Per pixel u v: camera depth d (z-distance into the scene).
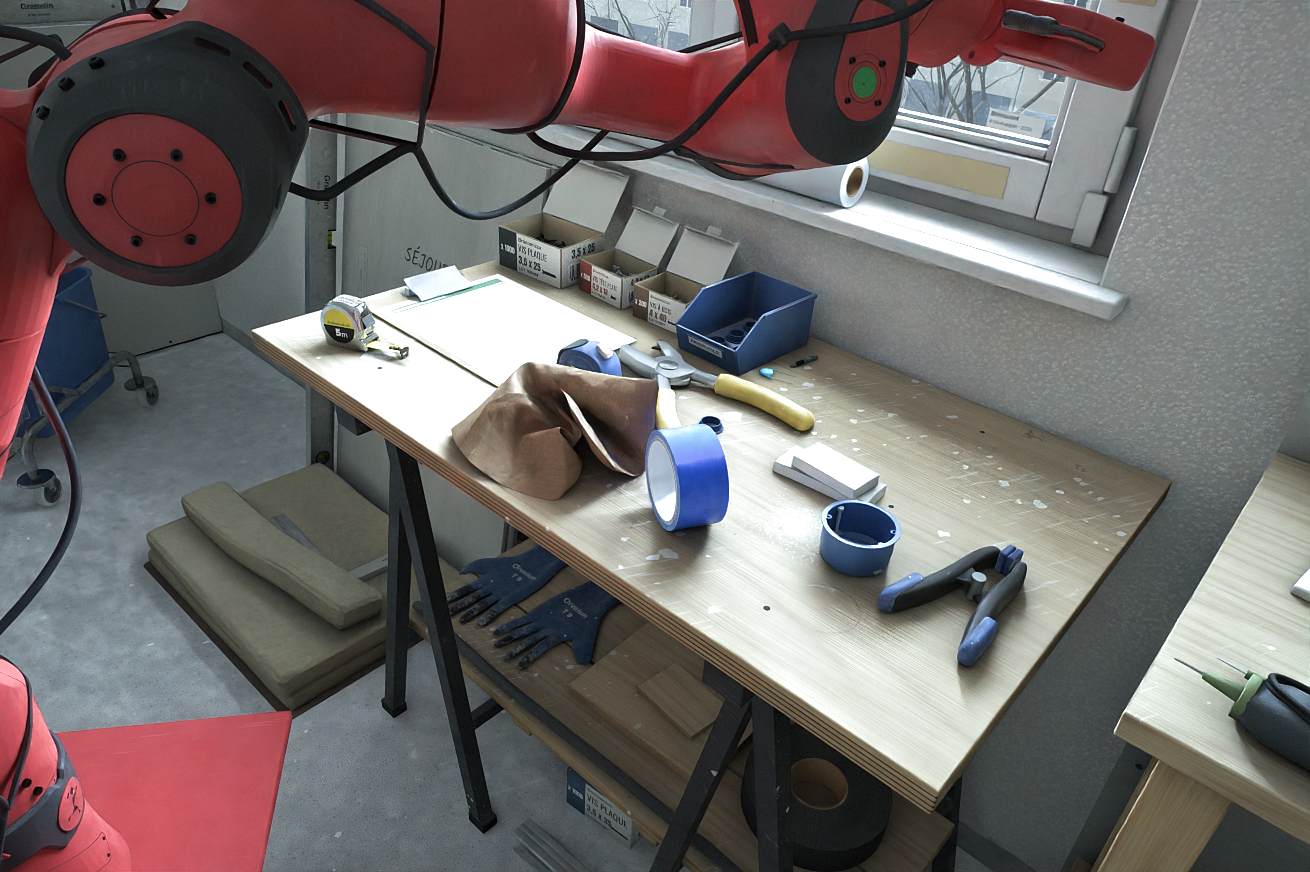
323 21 0.425
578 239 1.401
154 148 0.377
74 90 0.370
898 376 1.160
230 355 2.669
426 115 0.484
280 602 1.677
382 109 0.475
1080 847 1.189
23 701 0.600
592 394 0.930
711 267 1.250
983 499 0.932
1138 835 0.624
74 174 0.375
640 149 1.343
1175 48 0.940
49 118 0.370
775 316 1.135
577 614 1.507
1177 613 1.052
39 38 0.420
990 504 0.925
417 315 1.215
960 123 1.133
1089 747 1.201
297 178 2.114
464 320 1.211
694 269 1.264
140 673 1.626
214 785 0.794
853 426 1.043
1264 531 0.742
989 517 0.905
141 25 0.432
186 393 2.467
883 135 0.579
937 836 1.198
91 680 1.605
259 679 1.628
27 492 2.052
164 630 1.719
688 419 1.032
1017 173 1.075
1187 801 0.589
